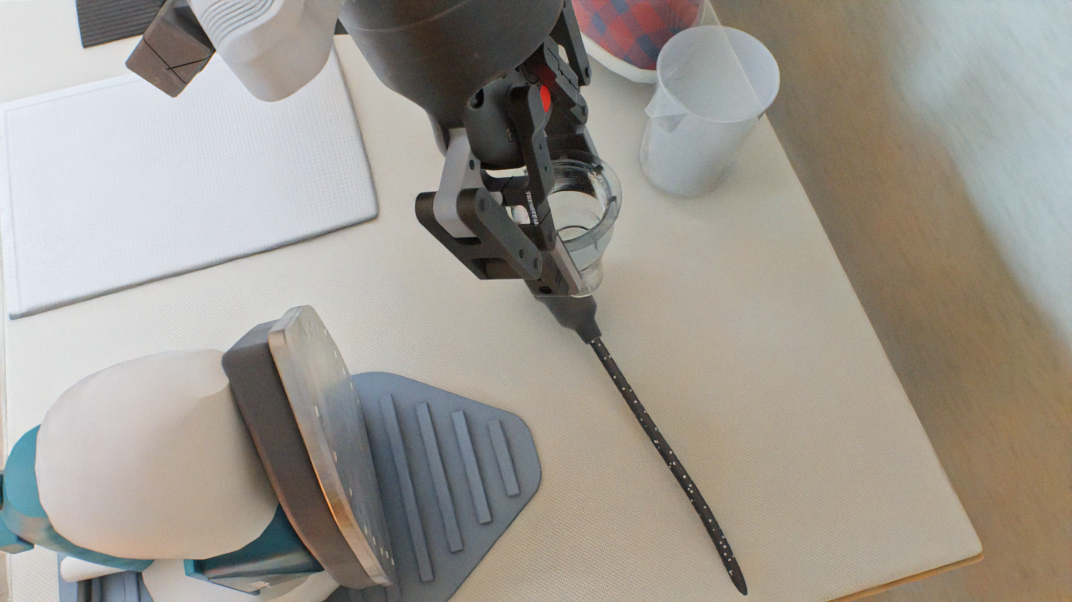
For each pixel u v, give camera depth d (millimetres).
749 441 497
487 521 471
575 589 461
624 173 576
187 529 290
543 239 325
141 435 261
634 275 543
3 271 541
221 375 259
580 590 461
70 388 296
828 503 482
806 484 487
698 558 469
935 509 482
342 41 623
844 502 483
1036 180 550
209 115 587
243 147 575
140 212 554
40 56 614
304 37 223
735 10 898
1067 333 556
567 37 354
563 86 331
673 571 466
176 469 270
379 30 256
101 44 619
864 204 749
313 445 275
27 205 555
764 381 513
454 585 458
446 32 253
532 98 297
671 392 510
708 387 511
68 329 523
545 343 522
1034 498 626
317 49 228
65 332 522
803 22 775
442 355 518
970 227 622
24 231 547
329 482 286
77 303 531
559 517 477
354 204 559
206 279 539
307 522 302
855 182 755
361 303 533
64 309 529
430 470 484
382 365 515
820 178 812
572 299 502
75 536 286
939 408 714
